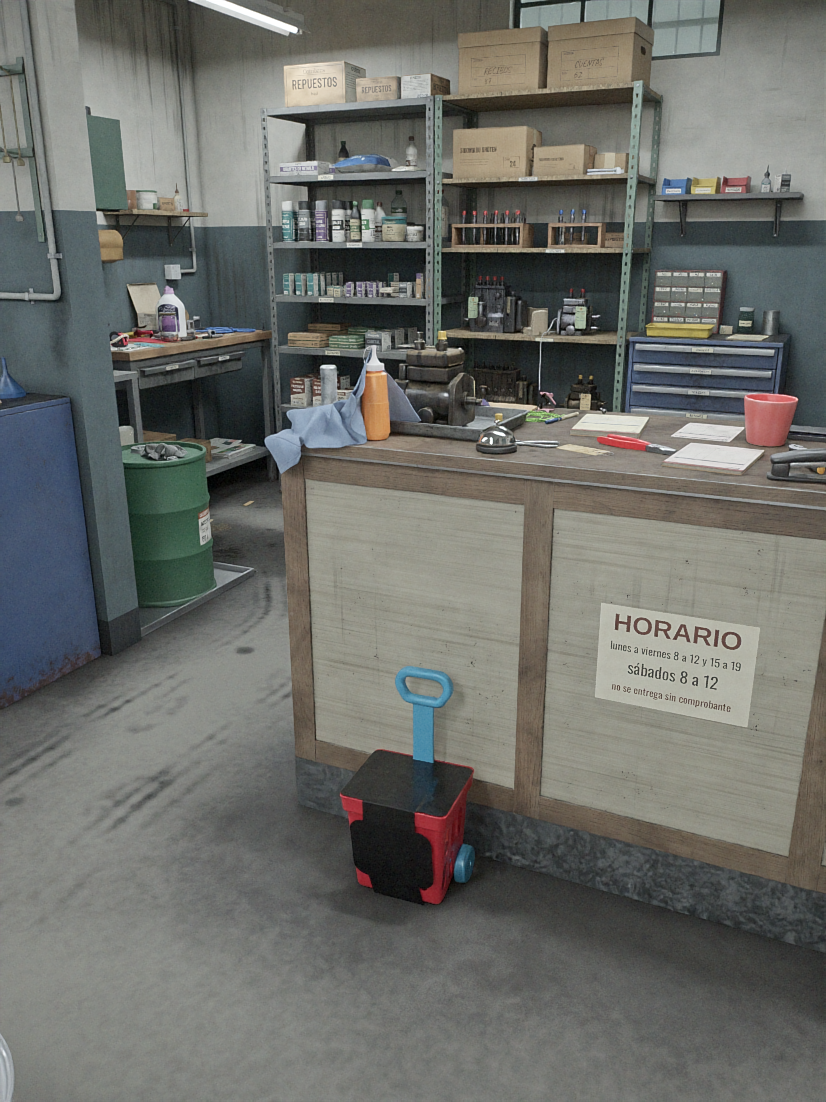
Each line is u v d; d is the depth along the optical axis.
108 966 1.802
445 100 4.204
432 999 1.722
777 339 4.011
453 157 4.320
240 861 2.109
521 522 1.841
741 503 1.642
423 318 5.037
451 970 1.791
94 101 4.569
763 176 4.144
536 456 1.821
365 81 4.437
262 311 5.455
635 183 3.949
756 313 4.323
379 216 4.624
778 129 4.065
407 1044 1.625
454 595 1.956
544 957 1.823
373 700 2.131
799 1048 1.615
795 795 1.766
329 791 2.266
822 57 3.919
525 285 4.746
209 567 3.683
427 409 2.042
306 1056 1.602
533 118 4.488
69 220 2.735
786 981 1.762
